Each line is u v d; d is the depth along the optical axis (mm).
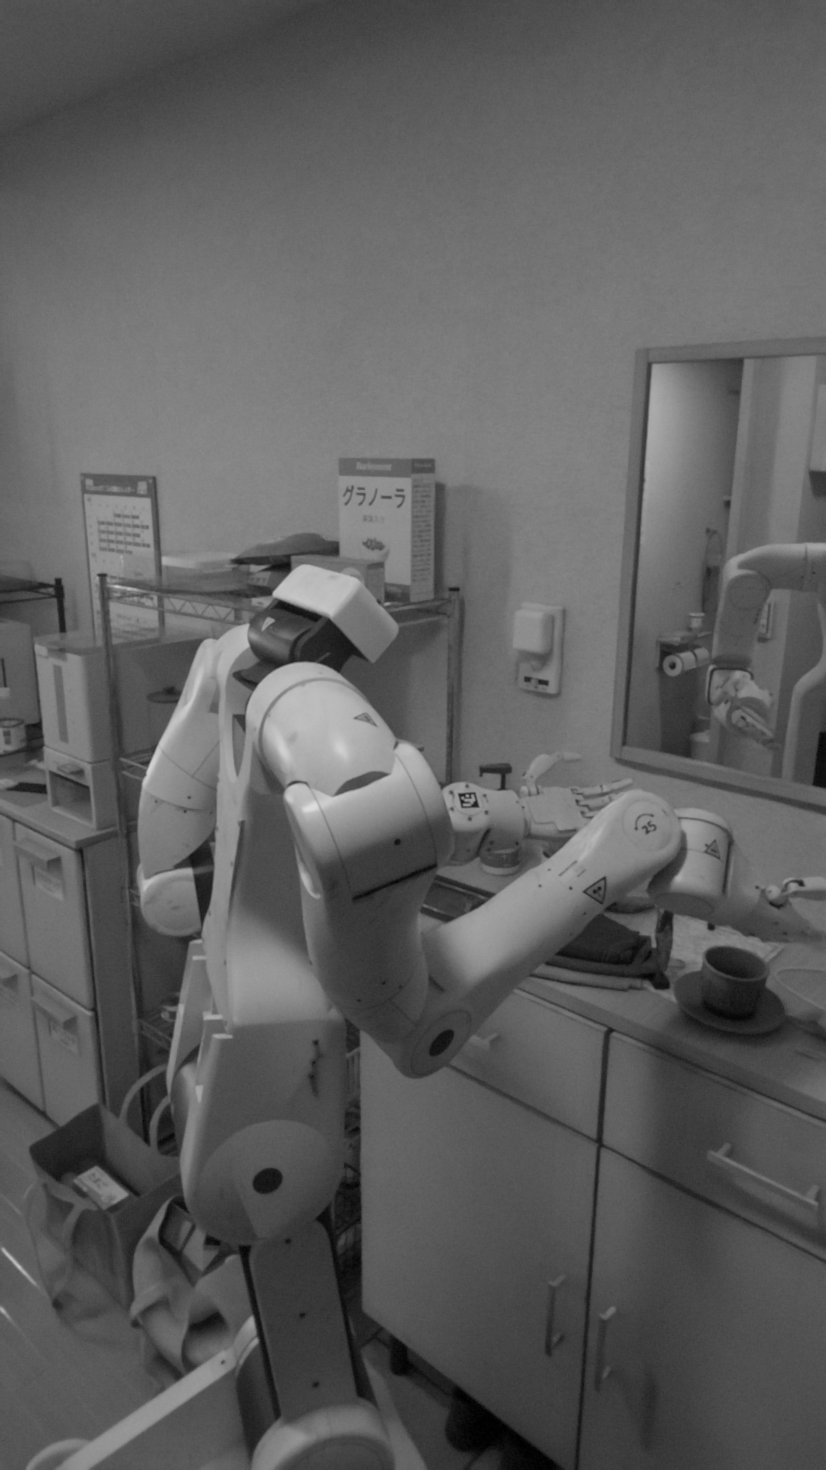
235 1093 923
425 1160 1602
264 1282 1032
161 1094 2408
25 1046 2501
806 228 1297
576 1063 1348
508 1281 1528
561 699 1706
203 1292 1762
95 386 2446
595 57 1440
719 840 1036
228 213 2012
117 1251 1988
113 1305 1999
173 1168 2062
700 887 1003
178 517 2328
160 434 2310
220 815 989
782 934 1143
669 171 1401
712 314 1401
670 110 1383
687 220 1398
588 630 1642
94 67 2038
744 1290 1239
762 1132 1177
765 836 1506
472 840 1285
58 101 2240
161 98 2076
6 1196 2287
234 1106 926
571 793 1374
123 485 2435
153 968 2317
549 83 1495
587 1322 1441
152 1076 2185
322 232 1854
